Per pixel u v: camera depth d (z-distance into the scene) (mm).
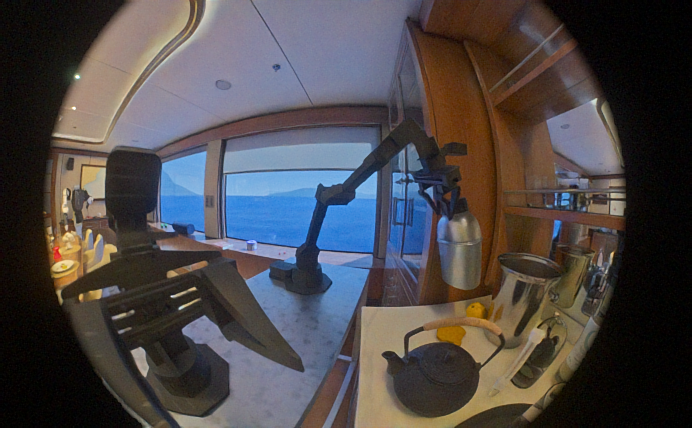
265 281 641
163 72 503
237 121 1614
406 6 345
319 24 518
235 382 169
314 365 261
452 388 98
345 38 619
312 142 1594
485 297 392
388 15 425
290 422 111
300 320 423
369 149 1518
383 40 604
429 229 466
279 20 462
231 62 698
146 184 69
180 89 768
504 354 144
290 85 1077
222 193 1793
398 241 861
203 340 249
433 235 452
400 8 366
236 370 201
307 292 577
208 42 464
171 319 57
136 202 63
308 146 1602
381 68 854
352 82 1048
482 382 110
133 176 57
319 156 1590
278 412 128
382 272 1276
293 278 641
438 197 286
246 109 1376
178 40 310
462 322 142
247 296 69
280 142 1644
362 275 758
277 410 132
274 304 489
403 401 118
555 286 104
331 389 669
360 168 400
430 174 294
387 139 334
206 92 938
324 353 301
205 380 130
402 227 799
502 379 75
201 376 128
